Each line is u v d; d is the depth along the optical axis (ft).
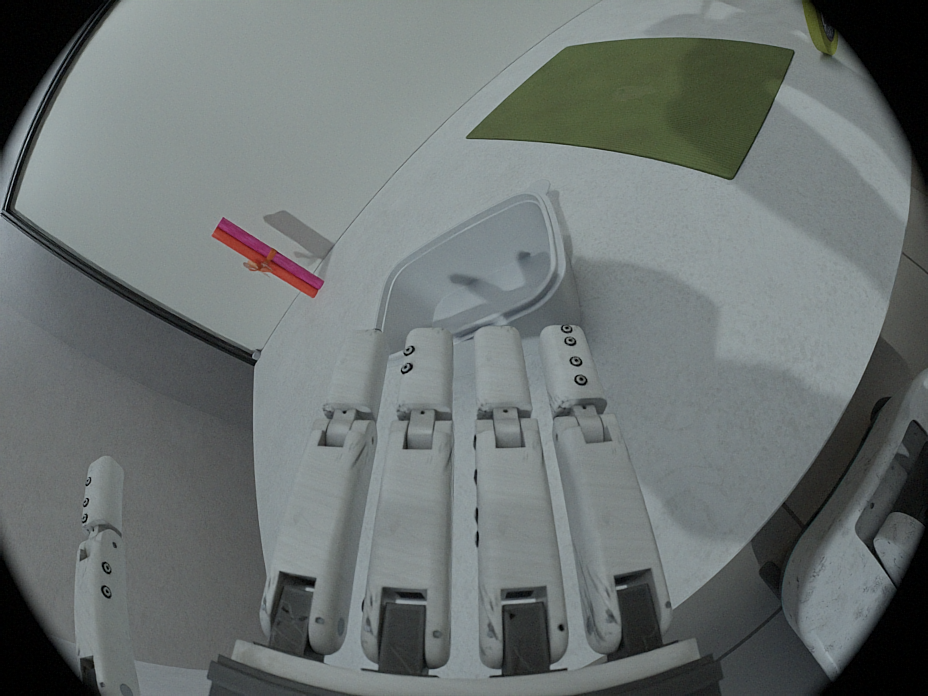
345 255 2.142
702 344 0.616
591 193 0.997
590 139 1.093
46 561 0.702
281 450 1.623
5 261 1.023
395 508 0.201
